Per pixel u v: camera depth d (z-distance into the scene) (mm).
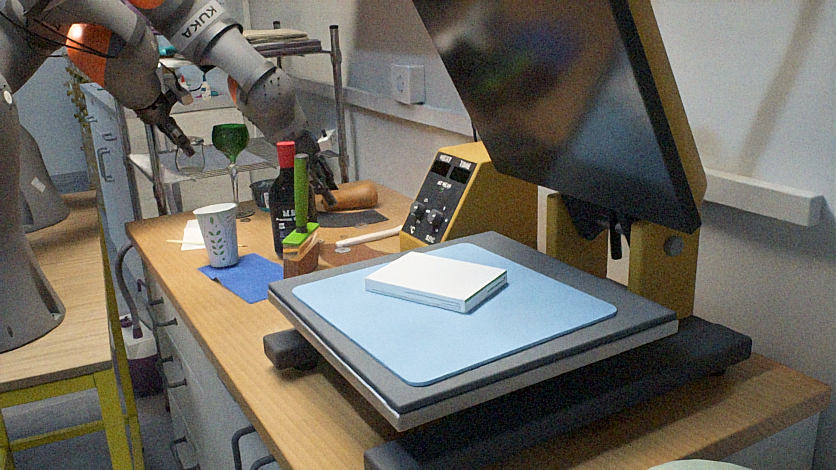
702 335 980
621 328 843
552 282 966
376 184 1975
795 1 895
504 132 1055
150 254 1524
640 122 788
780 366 993
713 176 1017
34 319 1139
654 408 911
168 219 1753
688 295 1026
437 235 1187
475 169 1171
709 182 1025
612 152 868
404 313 895
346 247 1505
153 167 1798
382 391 737
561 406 833
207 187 2962
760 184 960
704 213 1075
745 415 889
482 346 807
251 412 959
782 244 975
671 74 781
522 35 858
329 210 1758
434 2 970
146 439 2304
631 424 881
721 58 1000
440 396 731
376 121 1947
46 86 5284
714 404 914
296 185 1305
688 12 1032
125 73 1511
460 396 742
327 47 2129
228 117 2931
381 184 1994
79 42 1471
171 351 1695
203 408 1465
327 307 921
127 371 2141
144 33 1497
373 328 860
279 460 878
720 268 1070
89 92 3320
